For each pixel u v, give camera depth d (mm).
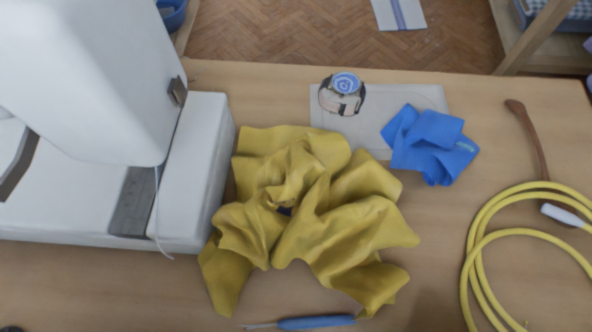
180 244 317
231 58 1524
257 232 315
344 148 367
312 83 487
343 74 418
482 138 439
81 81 161
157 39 221
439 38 1575
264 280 356
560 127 446
